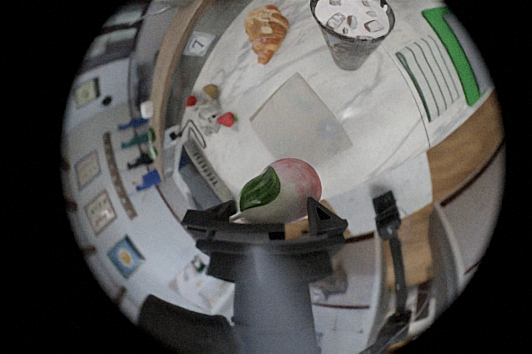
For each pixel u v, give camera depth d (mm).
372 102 184
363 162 237
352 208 506
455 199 469
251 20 133
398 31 88
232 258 62
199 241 65
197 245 62
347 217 537
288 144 289
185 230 1411
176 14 101
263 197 118
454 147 475
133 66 708
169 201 1418
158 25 509
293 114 255
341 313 502
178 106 364
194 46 196
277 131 287
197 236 87
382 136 200
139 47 542
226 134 365
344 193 494
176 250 1128
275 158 323
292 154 296
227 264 58
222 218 100
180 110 392
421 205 336
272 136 298
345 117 219
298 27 169
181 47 159
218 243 67
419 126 151
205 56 262
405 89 141
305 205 147
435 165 675
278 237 84
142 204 1031
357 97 194
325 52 179
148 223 990
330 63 186
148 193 1181
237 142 359
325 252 66
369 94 181
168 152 560
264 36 163
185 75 270
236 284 54
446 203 581
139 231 807
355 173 254
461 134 372
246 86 273
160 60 188
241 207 117
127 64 558
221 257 61
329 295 823
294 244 69
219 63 271
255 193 121
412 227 998
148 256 719
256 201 116
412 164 319
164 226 1179
